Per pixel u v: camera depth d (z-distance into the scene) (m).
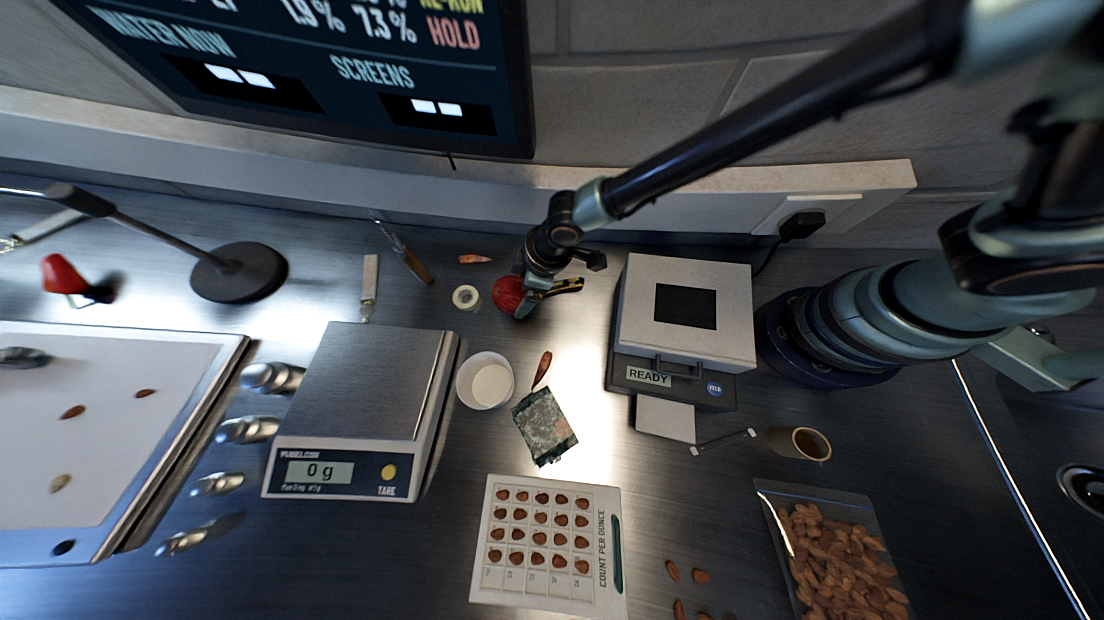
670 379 0.525
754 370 0.611
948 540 0.526
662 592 0.503
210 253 0.729
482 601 0.501
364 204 0.639
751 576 0.509
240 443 0.568
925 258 0.443
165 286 0.723
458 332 0.661
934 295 0.414
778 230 0.565
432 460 0.575
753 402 0.591
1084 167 0.264
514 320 0.666
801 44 0.394
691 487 0.546
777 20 0.376
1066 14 0.184
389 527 0.545
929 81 0.222
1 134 0.636
